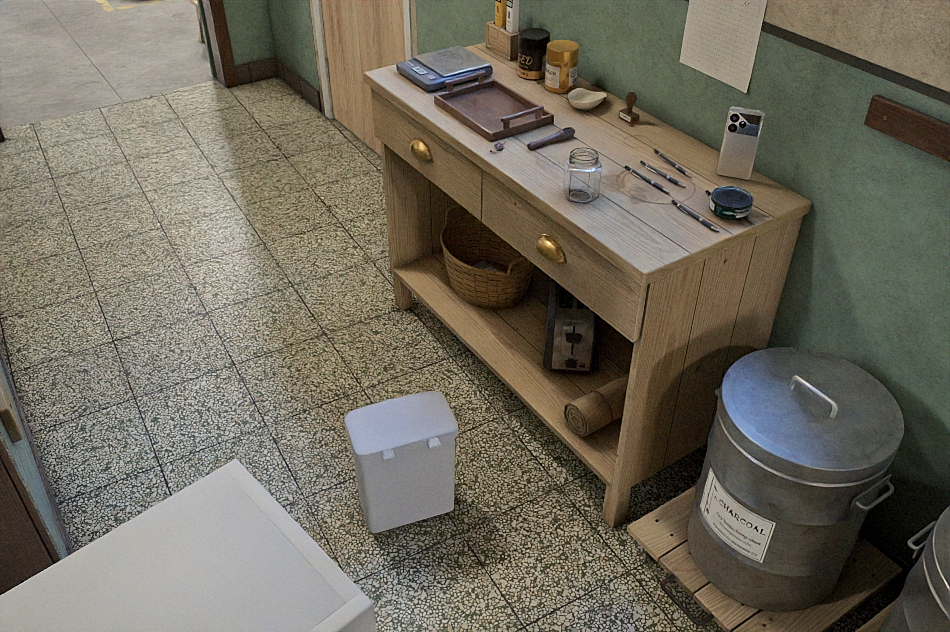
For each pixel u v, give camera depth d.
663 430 2.032
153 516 1.247
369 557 2.097
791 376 1.751
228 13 4.065
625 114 2.122
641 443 2.004
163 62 4.502
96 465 2.325
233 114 4.020
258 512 1.253
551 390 2.330
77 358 2.667
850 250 1.802
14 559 1.475
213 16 4.031
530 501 2.234
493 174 1.972
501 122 2.112
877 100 1.613
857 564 1.945
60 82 4.297
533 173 1.928
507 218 2.009
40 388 2.560
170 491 2.255
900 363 1.795
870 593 1.887
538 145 2.013
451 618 1.968
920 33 1.518
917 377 1.772
